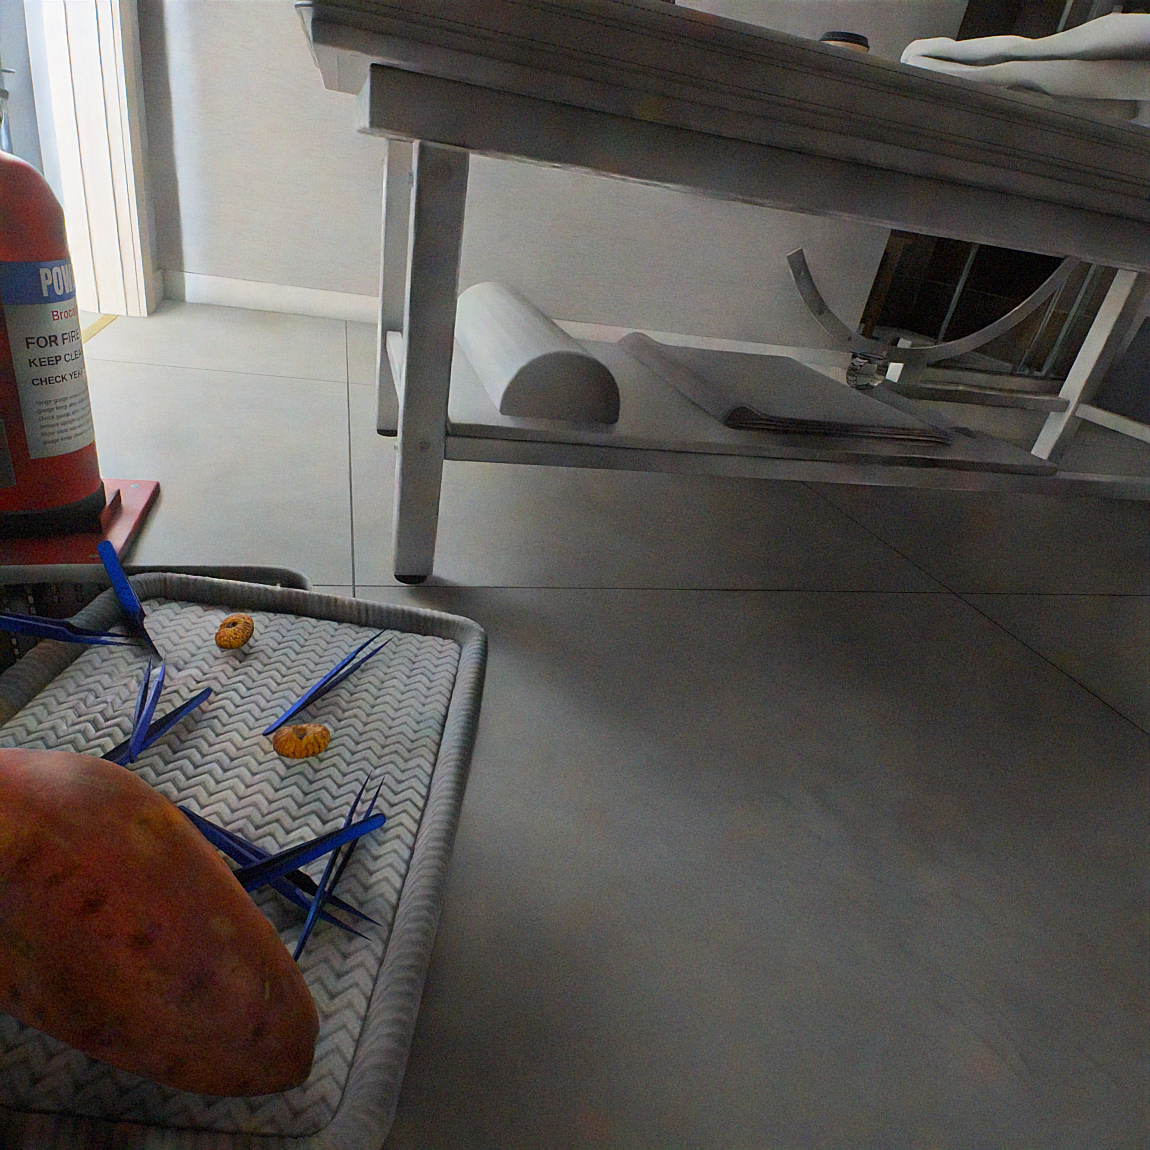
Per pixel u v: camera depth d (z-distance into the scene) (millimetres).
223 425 1304
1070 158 805
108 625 520
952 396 1660
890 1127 452
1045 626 1104
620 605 959
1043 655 1022
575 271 2323
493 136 710
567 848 597
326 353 1851
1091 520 1604
